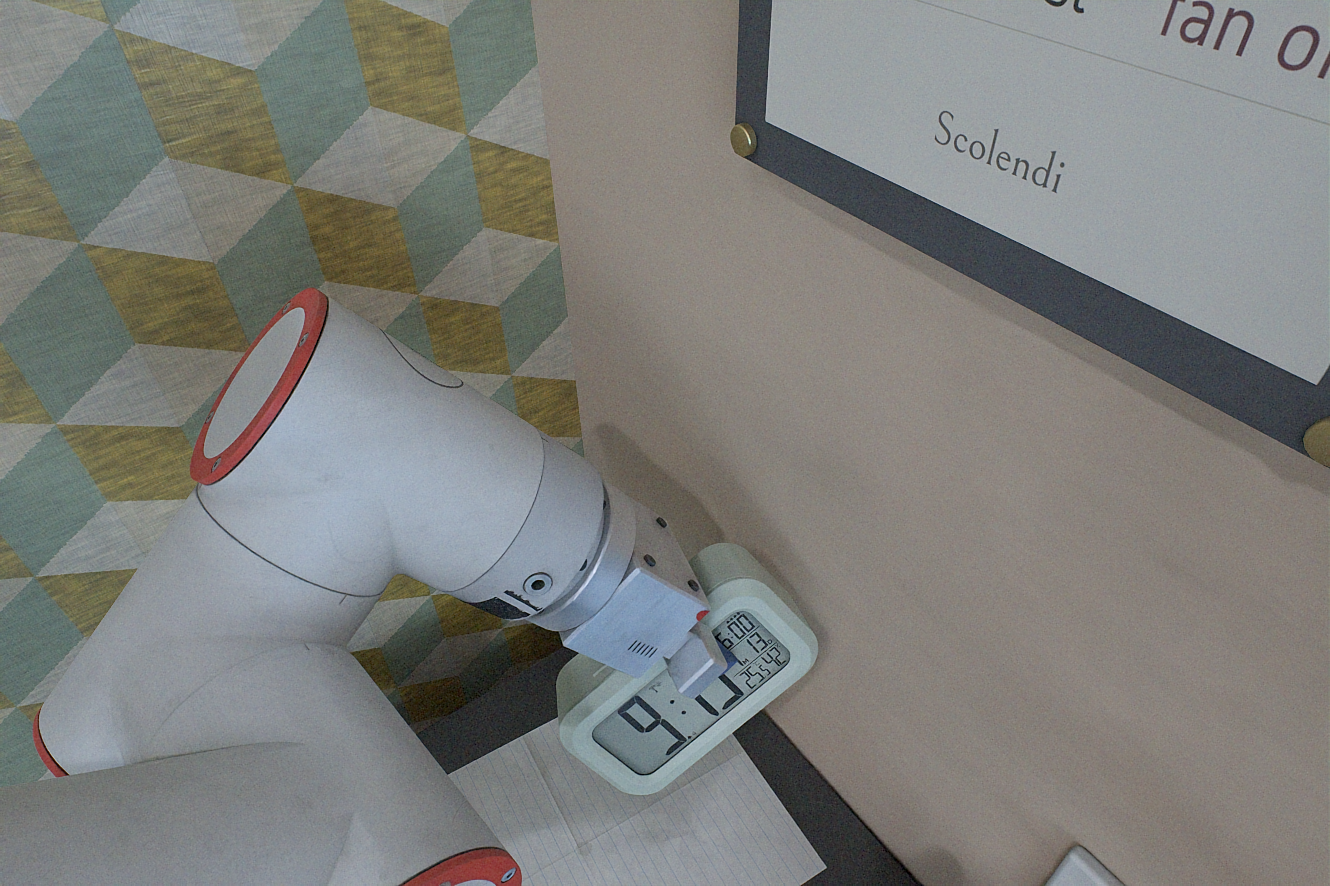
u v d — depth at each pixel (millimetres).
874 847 537
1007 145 245
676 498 584
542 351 611
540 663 640
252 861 219
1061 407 291
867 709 488
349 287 496
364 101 445
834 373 385
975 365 315
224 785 230
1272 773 283
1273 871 299
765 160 337
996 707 389
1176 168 210
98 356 436
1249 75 189
